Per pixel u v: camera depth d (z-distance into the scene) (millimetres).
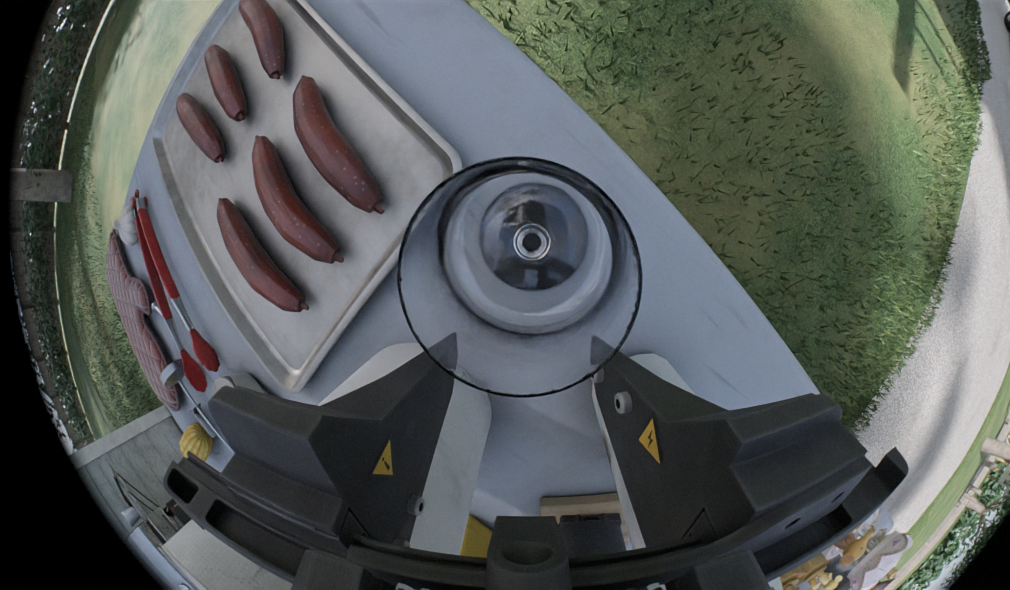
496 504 231
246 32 224
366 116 229
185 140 220
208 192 222
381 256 229
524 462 233
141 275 214
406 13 232
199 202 221
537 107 235
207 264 213
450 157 215
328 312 227
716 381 238
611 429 91
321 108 207
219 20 217
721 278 239
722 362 239
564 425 234
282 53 213
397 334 230
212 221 222
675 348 237
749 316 240
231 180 223
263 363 207
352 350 229
